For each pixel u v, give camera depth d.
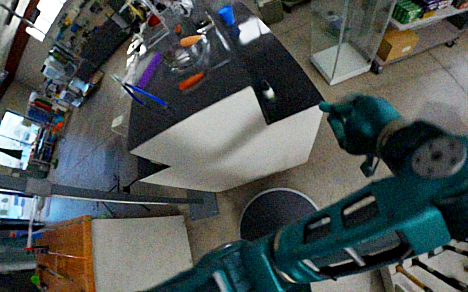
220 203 1.297
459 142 0.054
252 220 0.918
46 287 0.674
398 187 0.087
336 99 1.135
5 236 2.643
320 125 1.139
